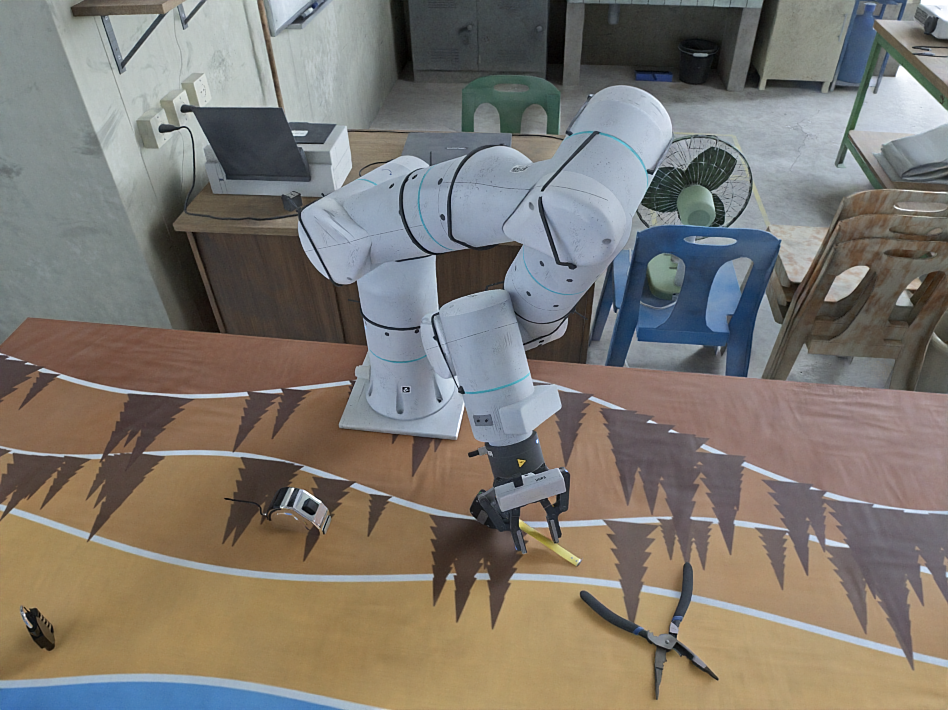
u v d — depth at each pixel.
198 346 1.359
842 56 4.325
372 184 0.938
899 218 1.608
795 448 1.129
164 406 1.235
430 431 1.163
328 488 1.090
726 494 1.064
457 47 4.498
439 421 1.180
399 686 0.854
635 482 1.086
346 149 2.033
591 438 1.157
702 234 1.693
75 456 1.149
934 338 1.986
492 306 0.881
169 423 1.203
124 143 1.805
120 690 0.852
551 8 4.681
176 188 2.079
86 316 2.123
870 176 3.240
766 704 0.824
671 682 0.849
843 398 1.212
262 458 1.139
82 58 1.612
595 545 1.002
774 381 1.249
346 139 2.026
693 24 4.634
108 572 0.981
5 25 1.523
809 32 4.207
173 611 0.934
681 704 0.828
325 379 1.280
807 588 0.939
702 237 2.081
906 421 1.167
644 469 1.105
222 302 2.102
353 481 1.100
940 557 0.967
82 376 1.300
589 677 0.857
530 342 1.012
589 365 1.293
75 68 1.591
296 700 0.842
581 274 0.818
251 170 1.920
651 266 2.165
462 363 0.904
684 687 0.844
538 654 0.882
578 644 0.890
